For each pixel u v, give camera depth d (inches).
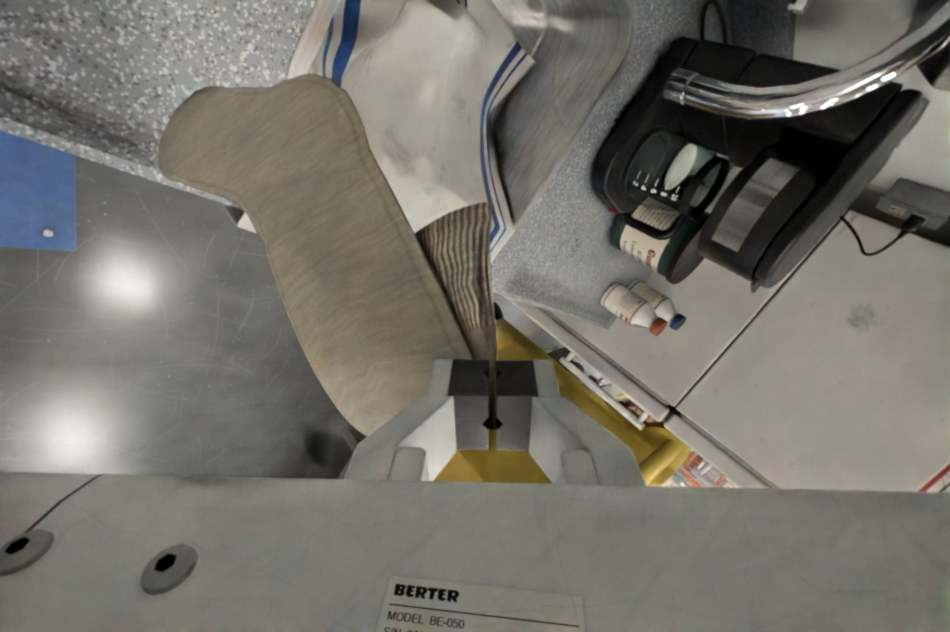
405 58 18.47
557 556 2.06
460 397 3.73
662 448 62.70
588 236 33.97
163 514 2.30
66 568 2.05
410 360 4.94
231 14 12.29
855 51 25.75
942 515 2.21
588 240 34.38
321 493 2.43
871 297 38.02
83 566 2.06
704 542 2.10
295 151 7.56
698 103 13.89
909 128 26.91
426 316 5.11
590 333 53.03
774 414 41.07
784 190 21.33
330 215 6.52
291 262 6.69
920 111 25.99
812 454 39.03
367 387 5.33
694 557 2.04
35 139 11.30
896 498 2.34
